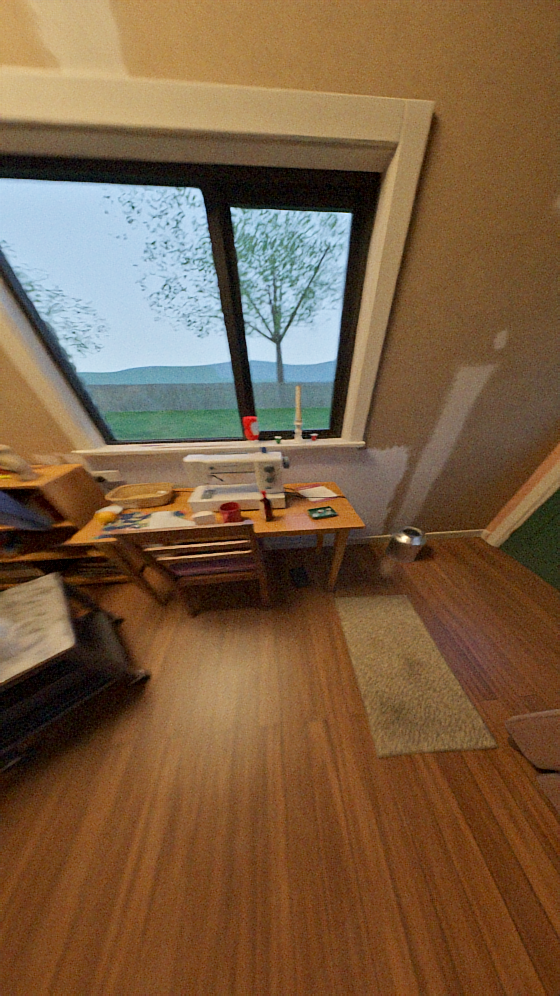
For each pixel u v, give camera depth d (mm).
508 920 545
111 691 954
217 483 1282
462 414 1123
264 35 489
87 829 662
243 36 487
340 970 501
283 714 883
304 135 565
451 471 1368
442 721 857
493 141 602
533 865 606
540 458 1358
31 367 837
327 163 630
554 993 480
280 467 927
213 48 493
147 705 912
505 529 1629
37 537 1370
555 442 1287
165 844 639
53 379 890
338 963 507
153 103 521
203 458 900
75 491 1066
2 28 463
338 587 1414
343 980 493
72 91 505
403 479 1379
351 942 526
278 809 689
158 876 598
